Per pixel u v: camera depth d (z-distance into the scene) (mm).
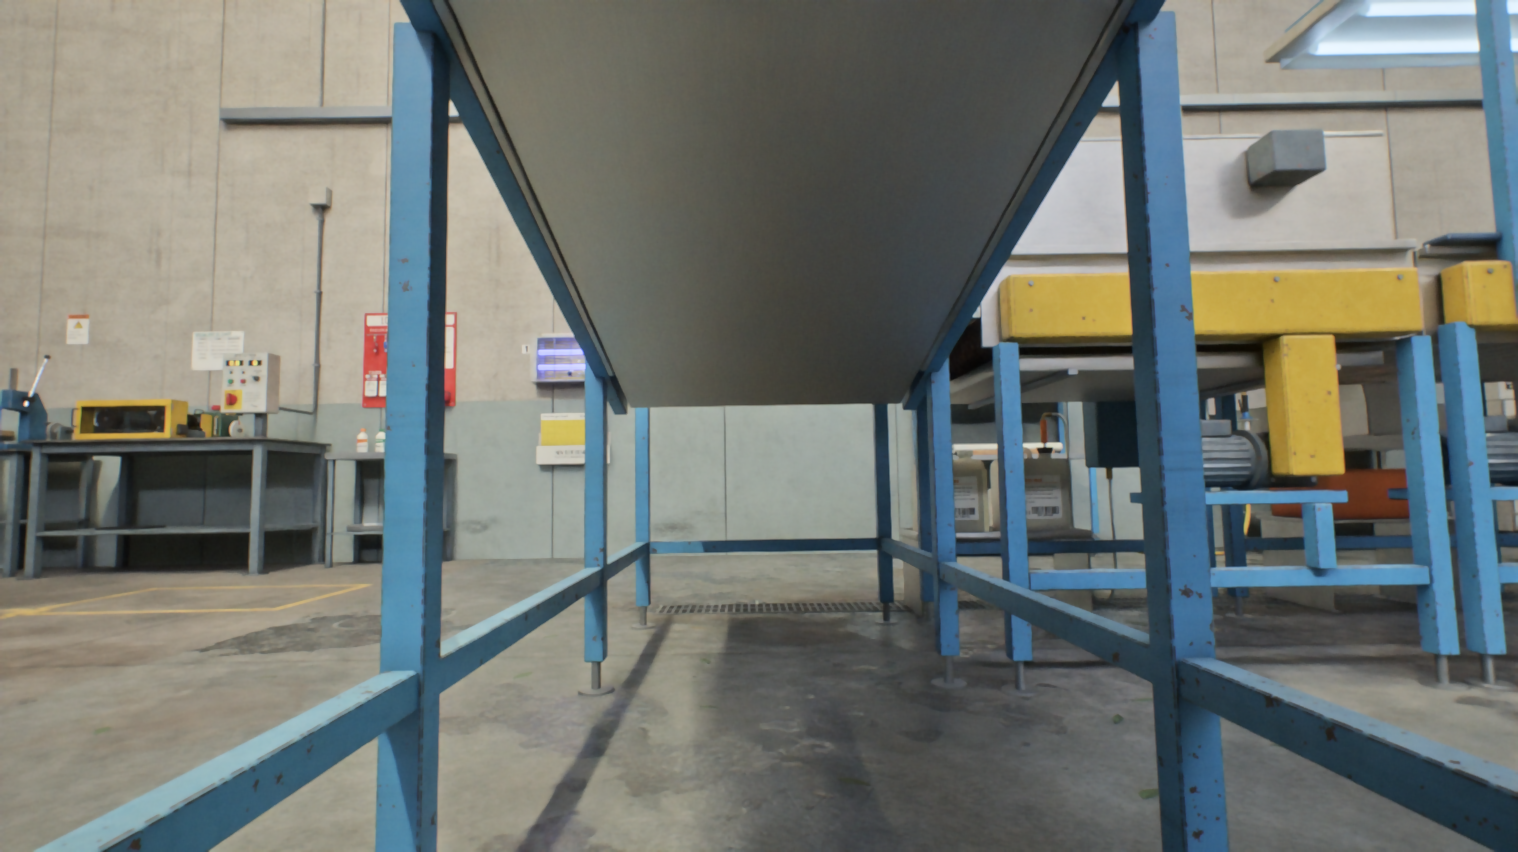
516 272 4909
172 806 421
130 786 1146
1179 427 746
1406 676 1654
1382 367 2076
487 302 4892
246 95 5001
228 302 4889
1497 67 1642
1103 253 1666
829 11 762
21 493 4669
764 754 1233
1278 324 1605
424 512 739
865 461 4814
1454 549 2456
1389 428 2467
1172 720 731
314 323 4879
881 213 1095
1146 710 1436
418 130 769
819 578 3515
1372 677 1649
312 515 4676
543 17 764
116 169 4958
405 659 726
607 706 1517
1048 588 1576
